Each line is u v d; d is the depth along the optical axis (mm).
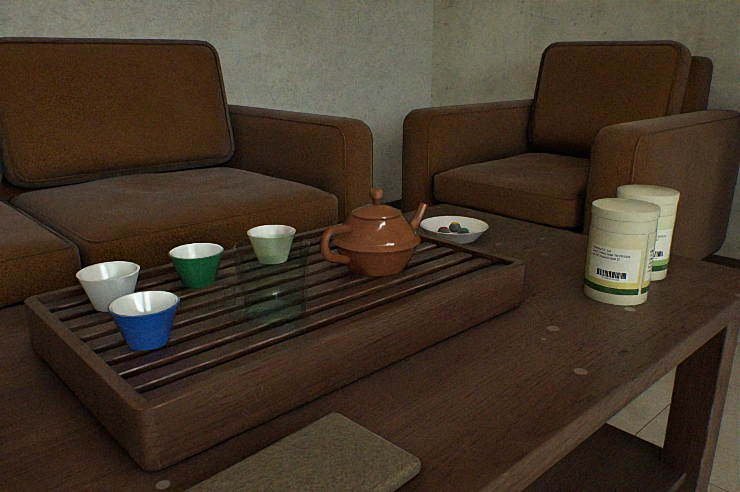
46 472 473
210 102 1877
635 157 1462
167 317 550
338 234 748
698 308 779
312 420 540
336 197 1626
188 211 1381
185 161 1847
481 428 529
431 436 518
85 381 536
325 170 1667
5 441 511
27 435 519
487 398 575
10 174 1545
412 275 746
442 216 1129
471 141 2038
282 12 2297
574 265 937
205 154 1874
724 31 1992
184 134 1802
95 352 560
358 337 589
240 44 2209
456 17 2745
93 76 1638
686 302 798
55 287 1170
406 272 752
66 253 1172
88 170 1656
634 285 780
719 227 1949
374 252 711
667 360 668
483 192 1774
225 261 792
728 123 1820
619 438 1053
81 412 552
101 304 632
